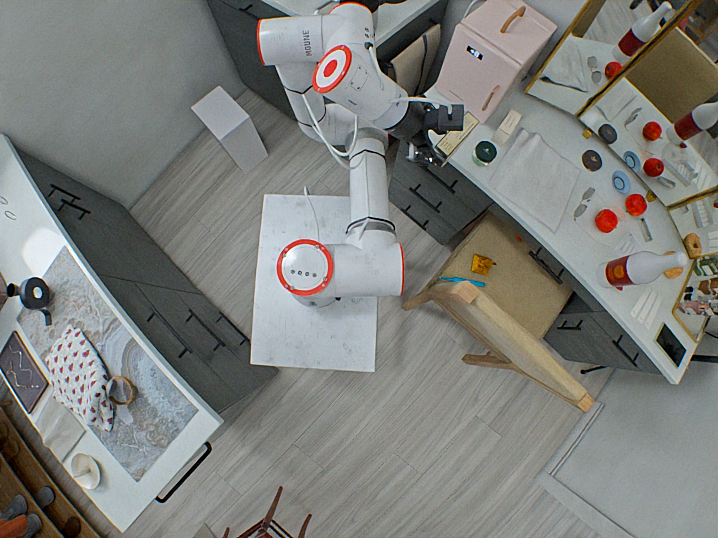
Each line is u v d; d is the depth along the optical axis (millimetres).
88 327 694
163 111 1380
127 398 671
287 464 1473
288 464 1474
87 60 894
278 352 862
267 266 894
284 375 1536
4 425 1336
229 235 1630
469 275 1115
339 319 875
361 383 1532
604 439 1253
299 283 675
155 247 1478
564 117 909
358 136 808
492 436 1492
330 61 438
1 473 1148
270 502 1443
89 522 1391
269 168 1680
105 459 649
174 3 1002
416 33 924
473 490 1451
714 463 714
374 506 1443
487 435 1493
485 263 1053
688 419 920
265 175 1674
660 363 800
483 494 1447
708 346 1032
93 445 654
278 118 1723
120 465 648
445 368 1542
